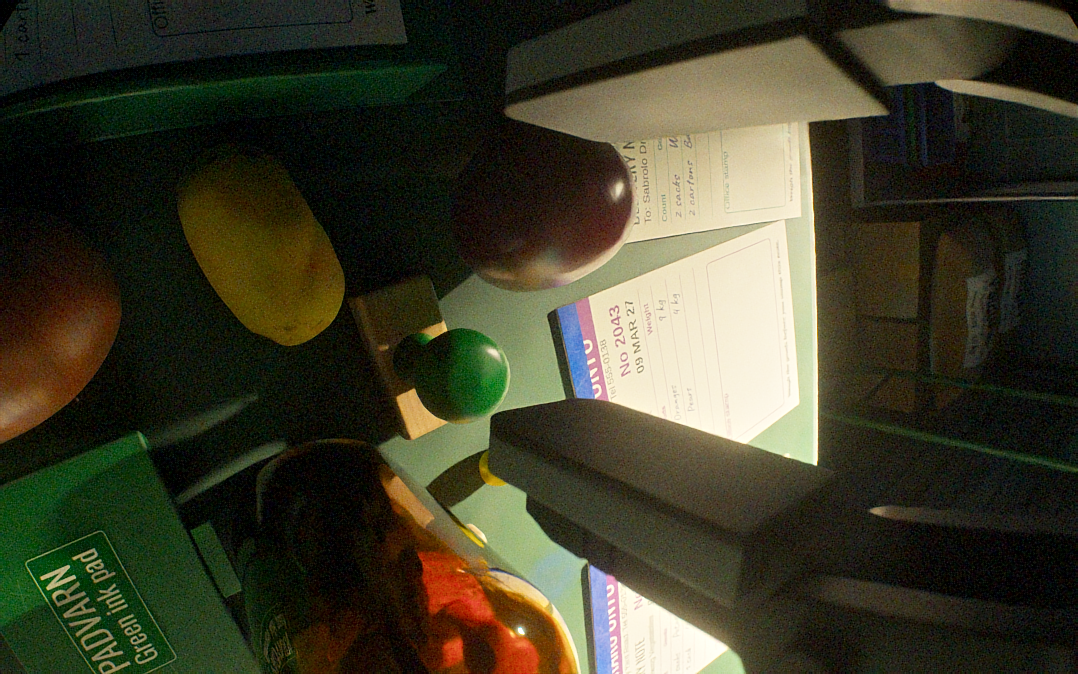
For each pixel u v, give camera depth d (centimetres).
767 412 39.8
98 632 16.4
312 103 18.5
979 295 140.6
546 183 17.7
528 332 26.9
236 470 20.1
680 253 32.4
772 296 38.1
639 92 5.2
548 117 6.4
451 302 24.3
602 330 29.4
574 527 6.2
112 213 16.7
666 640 36.8
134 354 17.6
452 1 22.3
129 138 16.6
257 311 16.7
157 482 17.2
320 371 21.5
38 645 15.2
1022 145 172.7
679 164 31.0
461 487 25.9
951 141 157.4
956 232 138.2
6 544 14.5
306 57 19.1
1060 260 172.4
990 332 149.7
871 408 177.2
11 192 14.8
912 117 143.8
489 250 18.9
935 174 169.6
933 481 132.8
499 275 19.7
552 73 5.4
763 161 35.5
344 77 16.2
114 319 13.8
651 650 36.0
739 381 37.2
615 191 18.5
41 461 16.2
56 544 15.5
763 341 38.2
